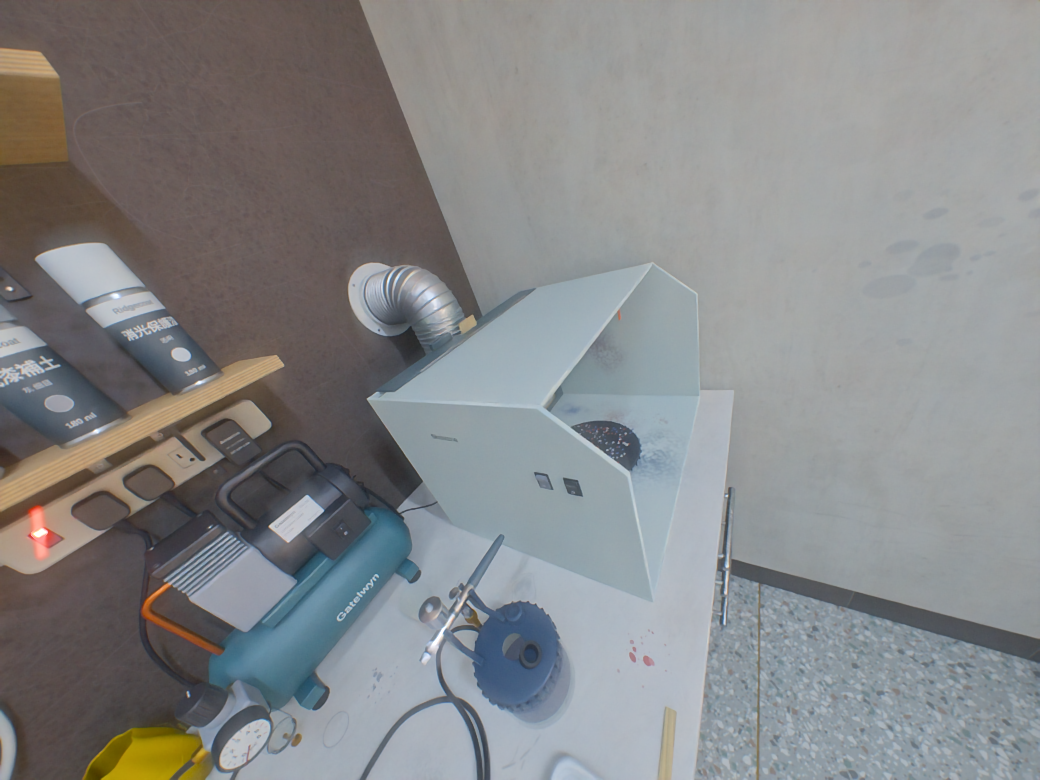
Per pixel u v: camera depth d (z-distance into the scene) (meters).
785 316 0.553
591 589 0.422
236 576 0.349
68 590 0.355
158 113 0.394
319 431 0.566
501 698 0.284
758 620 0.925
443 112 0.629
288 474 0.530
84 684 0.366
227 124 0.447
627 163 0.534
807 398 0.613
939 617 0.757
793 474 0.722
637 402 0.725
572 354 0.345
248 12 0.458
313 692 0.396
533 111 0.555
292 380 0.529
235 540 0.354
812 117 0.411
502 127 0.594
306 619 0.398
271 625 0.374
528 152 0.597
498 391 0.327
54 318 0.341
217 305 0.448
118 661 0.387
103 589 0.376
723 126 0.454
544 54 0.503
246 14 0.457
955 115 0.359
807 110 0.409
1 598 0.321
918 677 0.740
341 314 0.588
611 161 0.543
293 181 0.516
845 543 0.762
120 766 0.317
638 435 0.633
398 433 0.460
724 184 0.490
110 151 0.365
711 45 0.416
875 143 0.398
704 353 0.659
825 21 0.365
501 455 0.352
